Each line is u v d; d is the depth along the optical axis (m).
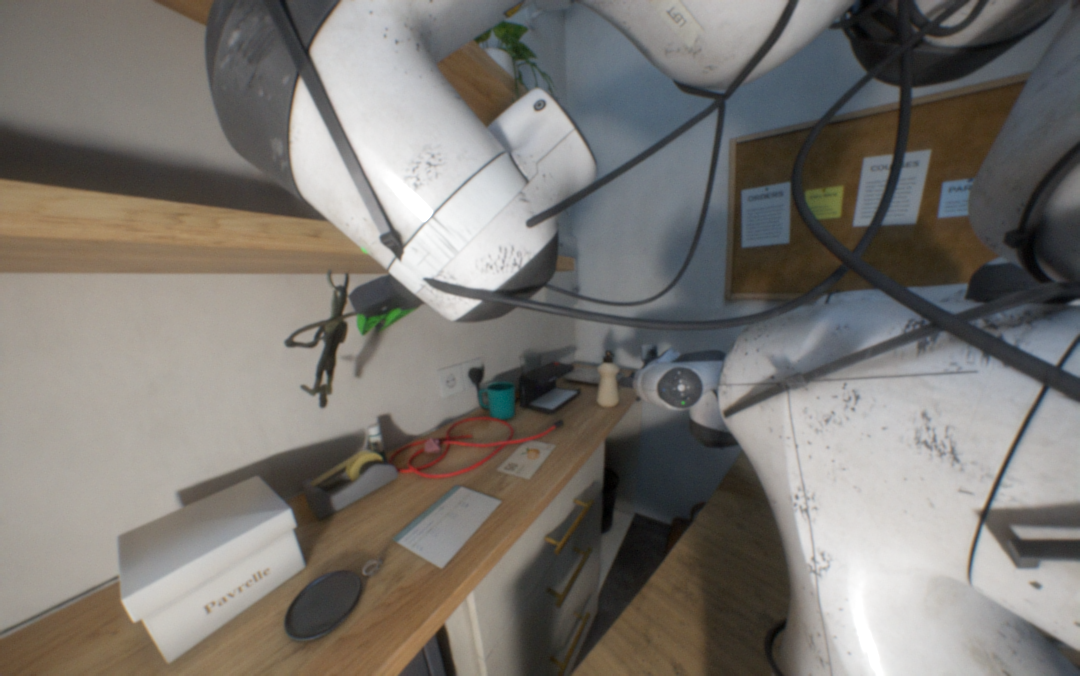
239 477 0.424
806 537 0.113
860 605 0.097
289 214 0.457
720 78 0.156
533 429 0.747
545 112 0.158
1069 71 0.086
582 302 1.399
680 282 1.133
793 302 0.127
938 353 0.081
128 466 0.324
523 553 0.479
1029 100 0.098
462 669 0.439
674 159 1.048
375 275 0.602
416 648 0.272
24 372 0.257
